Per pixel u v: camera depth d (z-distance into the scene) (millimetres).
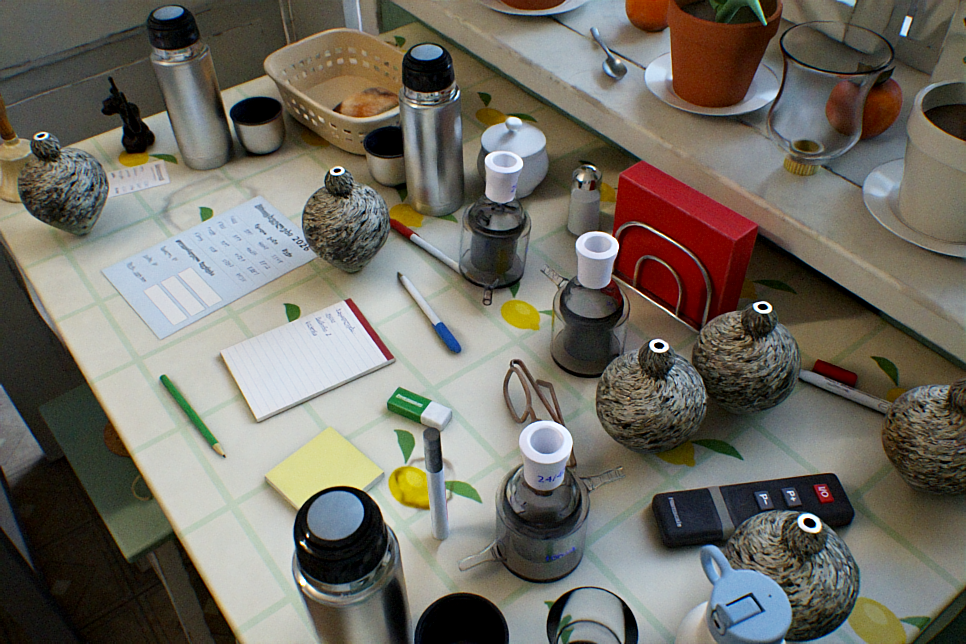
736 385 745
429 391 852
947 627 1061
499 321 919
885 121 903
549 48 1091
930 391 712
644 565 715
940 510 746
